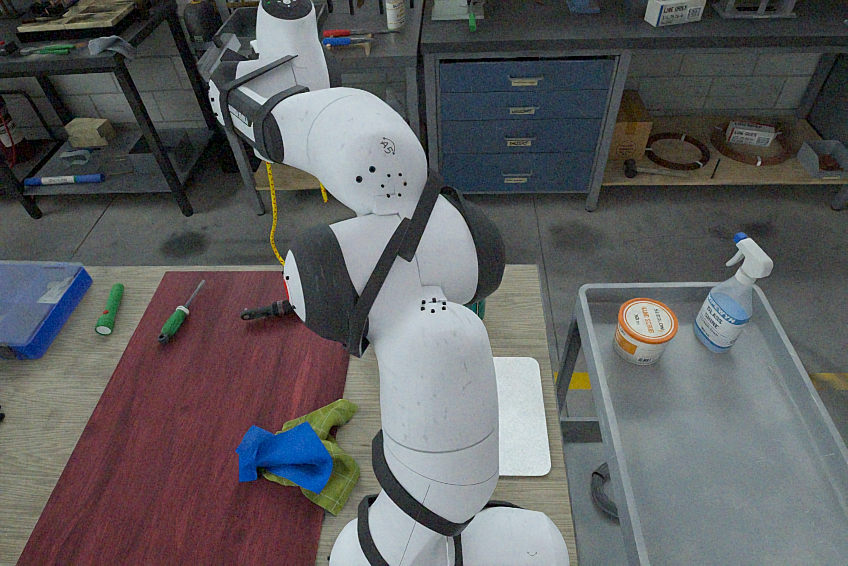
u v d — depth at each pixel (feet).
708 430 3.318
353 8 7.929
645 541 2.889
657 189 9.107
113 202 9.670
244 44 7.245
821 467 3.109
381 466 1.579
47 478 3.257
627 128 8.315
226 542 2.942
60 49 7.300
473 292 1.668
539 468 3.143
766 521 2.919
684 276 7.677
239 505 3.084
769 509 2.963
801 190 8.907
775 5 7.009
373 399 3.544
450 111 7.537
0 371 3.855
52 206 9.695
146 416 3.528
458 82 7.207
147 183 9.046
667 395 3.506
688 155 8.769
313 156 1.713
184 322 4.089
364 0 8.398
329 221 8.951
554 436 3.294
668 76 9.205
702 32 6.571
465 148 7.982
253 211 9.252
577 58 7.776
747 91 9.319
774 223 8.367
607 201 8.947
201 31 8.246
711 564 2.787
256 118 1.899
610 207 8.834
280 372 3.723
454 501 1.499
